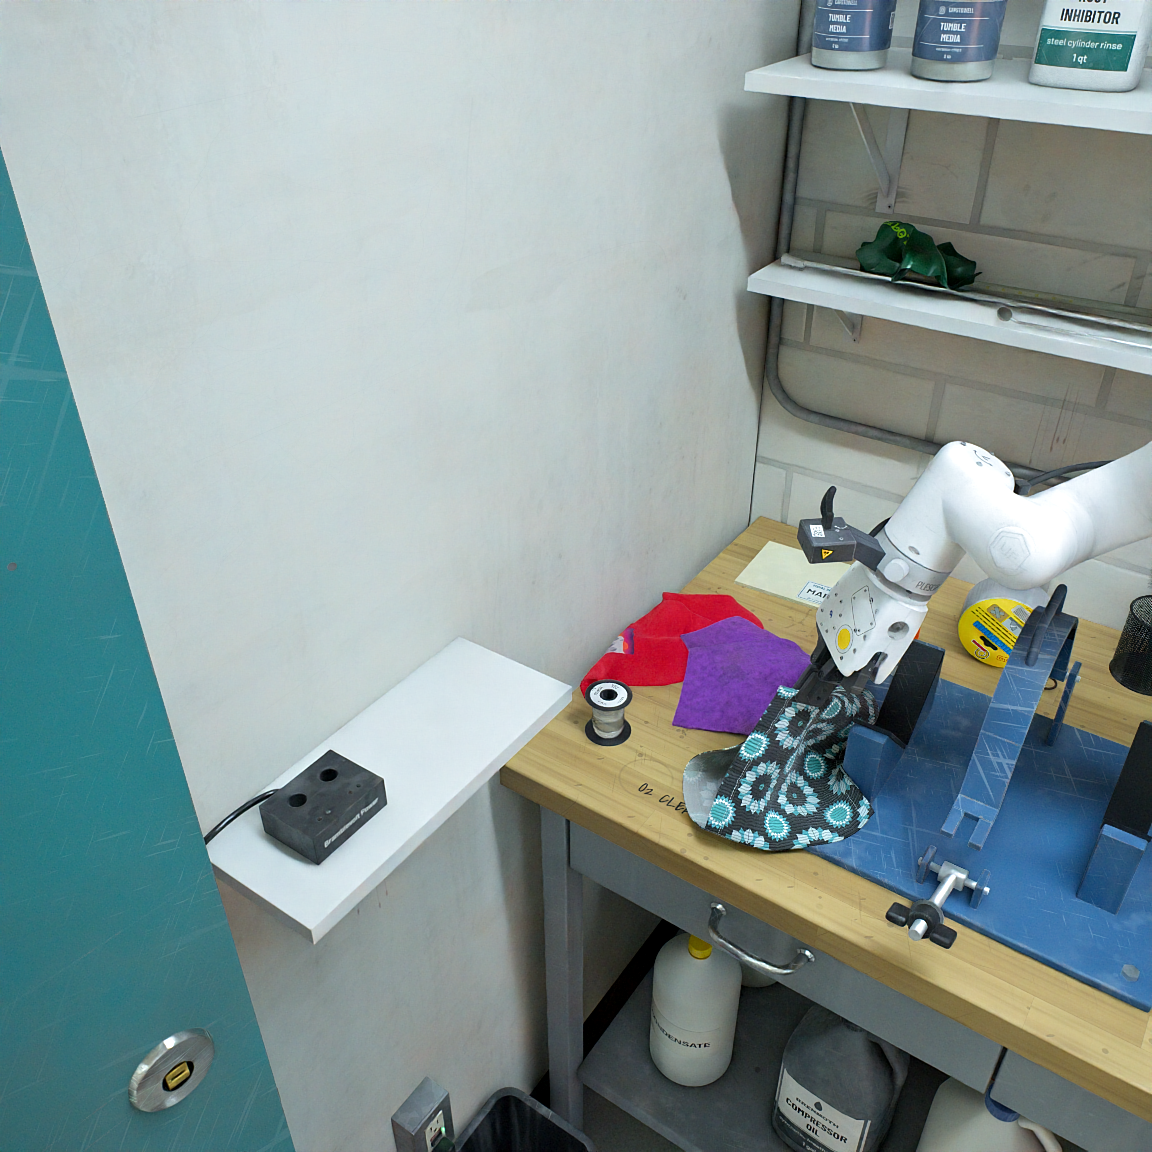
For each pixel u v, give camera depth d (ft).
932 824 3.836
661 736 4.289
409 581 3.441
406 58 2.723
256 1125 2.596
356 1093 4.230
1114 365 3.892
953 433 4.888
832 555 3.193
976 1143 4.377
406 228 2.918
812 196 4.747
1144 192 4.001
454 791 3.143
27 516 1.584
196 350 2.477
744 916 3.976
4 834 1.763
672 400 4.579
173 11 2.168
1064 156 4.099
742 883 3.672
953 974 3.366
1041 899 3.557
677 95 3.837
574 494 4.141
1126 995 3.260
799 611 4.992
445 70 2.849
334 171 2.646
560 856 4.479
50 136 2.044
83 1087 2.117
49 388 1.536
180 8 2.178
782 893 3.635
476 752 3.280
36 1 1.946
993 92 3.492
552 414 3.828
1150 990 3.269
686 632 4.768
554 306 3.622
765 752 3.698
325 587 3.114
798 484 5.509
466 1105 5.166
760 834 3.748
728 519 5.548
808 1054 4.772
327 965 3.763
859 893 3.632
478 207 3.136
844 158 4.587
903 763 4.095
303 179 2.575
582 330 3.814
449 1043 4.788
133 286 2.291
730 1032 5.206
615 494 4.422
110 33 2.076
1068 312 4.078
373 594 3.309
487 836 4.453
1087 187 4.103
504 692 3.515
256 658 2.970
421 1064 4.623
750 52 4.175
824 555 3.187
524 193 3.293
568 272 3.626
